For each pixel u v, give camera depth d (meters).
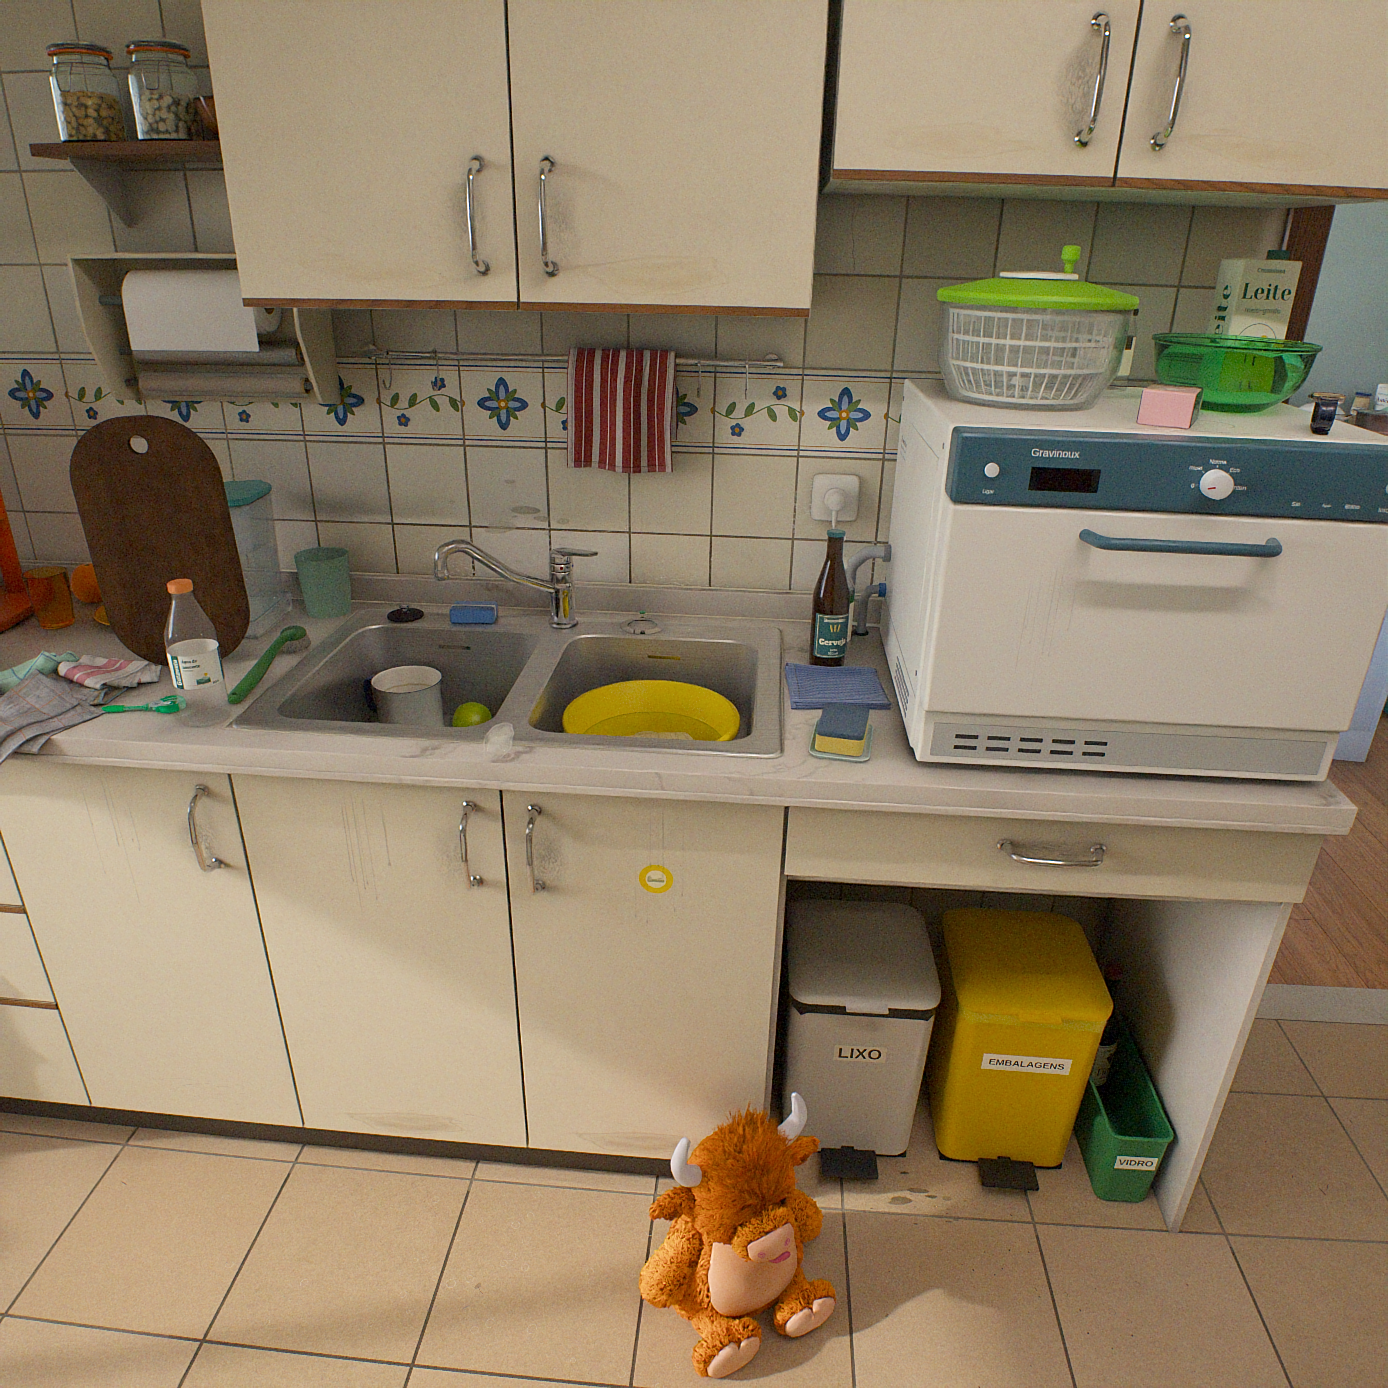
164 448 1.437
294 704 1.503
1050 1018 1.605
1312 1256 1.624
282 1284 1.554
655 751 1.342
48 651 1.627
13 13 1.521
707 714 1.664
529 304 1.334
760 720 1.435
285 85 1.244
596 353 1.636
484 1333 1.492
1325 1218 1.690
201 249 1.653
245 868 1.466
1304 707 1.219
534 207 1.283
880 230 1.564
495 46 1.209
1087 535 1.135
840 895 2.100
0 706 1.391
